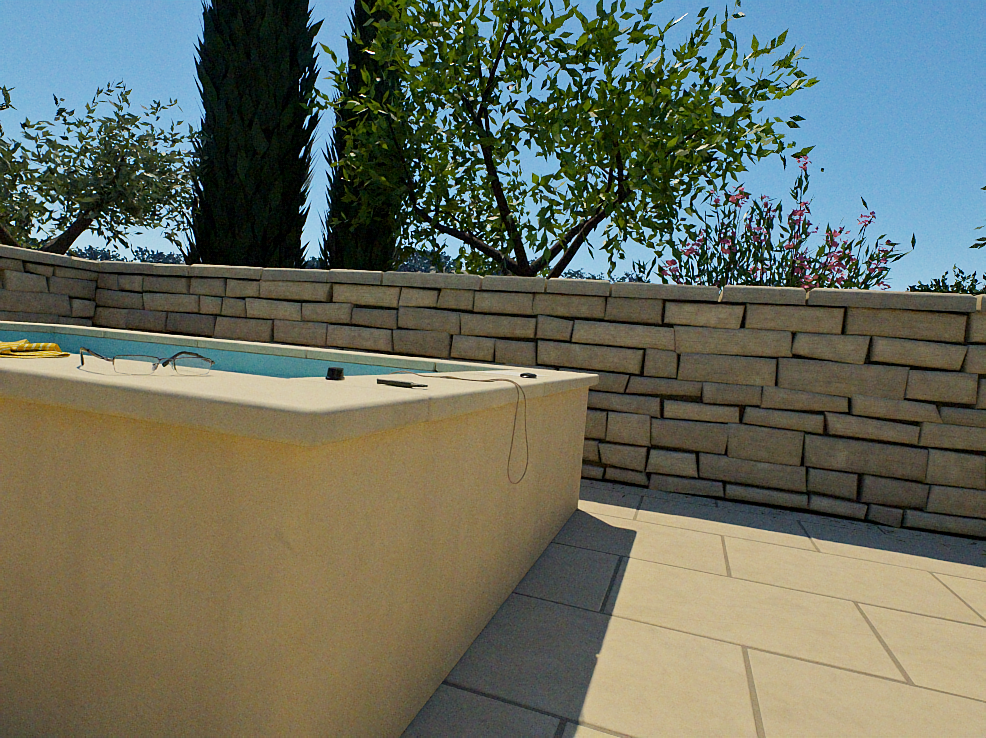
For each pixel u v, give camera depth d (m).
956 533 2.218
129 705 0.648
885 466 2.279
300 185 6.815
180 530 0.619
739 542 1.906
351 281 3.080
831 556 1.839
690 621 1.292
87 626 0.669
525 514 1.410
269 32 6.522
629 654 1.125
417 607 0.848
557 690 0.985
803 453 2.404
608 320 2.702
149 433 0.633
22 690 0.709
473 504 1.041
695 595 1.440
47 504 0.690
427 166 7.117
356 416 0.591
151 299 3.587
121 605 0.650
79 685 0.675
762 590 1.508
